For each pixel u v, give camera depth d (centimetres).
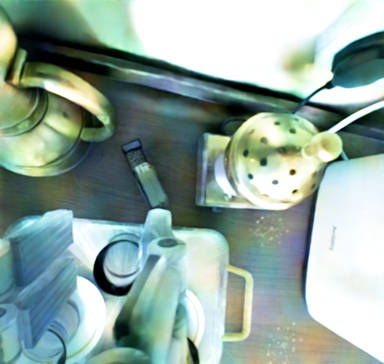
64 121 24.7
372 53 20.4
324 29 24.5
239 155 22.8
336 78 23.6
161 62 34.0
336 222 34.5
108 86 34.8
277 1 22.1
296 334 38.3
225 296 34.5
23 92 17.7
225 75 35.1
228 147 25.2
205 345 34.7
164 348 5.6
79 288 30.6
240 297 36.7
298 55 28.9
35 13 27.7
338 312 31.6
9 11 27.9
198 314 33.2
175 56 32.2
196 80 34.1
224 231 37.0
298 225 39.9
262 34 26.3
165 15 25.5
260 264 37.8
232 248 37.0
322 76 32.3
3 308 9.9
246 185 23.1
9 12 28.1
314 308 35.9
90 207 32.9
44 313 11.3
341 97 36.9
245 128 23.9
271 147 20.6
